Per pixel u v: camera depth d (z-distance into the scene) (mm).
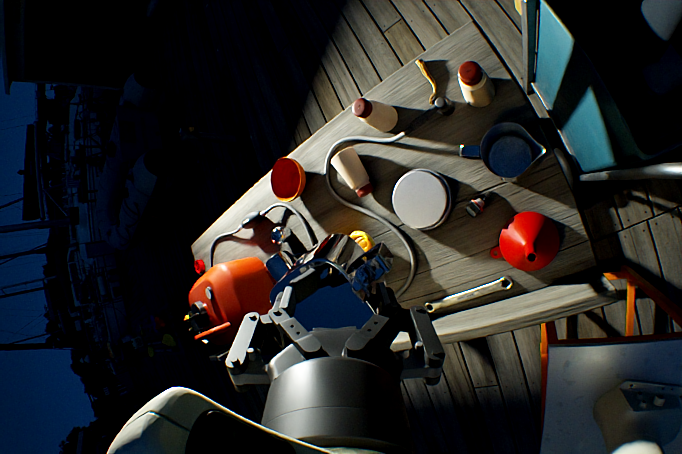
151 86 2293
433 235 555
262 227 882
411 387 1537
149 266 4417
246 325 189
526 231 405
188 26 2668
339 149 664
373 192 626
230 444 55
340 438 85
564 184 393
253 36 1962
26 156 6279
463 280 528
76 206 6582
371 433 88
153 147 2423
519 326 383
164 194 2408
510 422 1186
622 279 844
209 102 2455
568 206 394
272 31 1826
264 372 155
